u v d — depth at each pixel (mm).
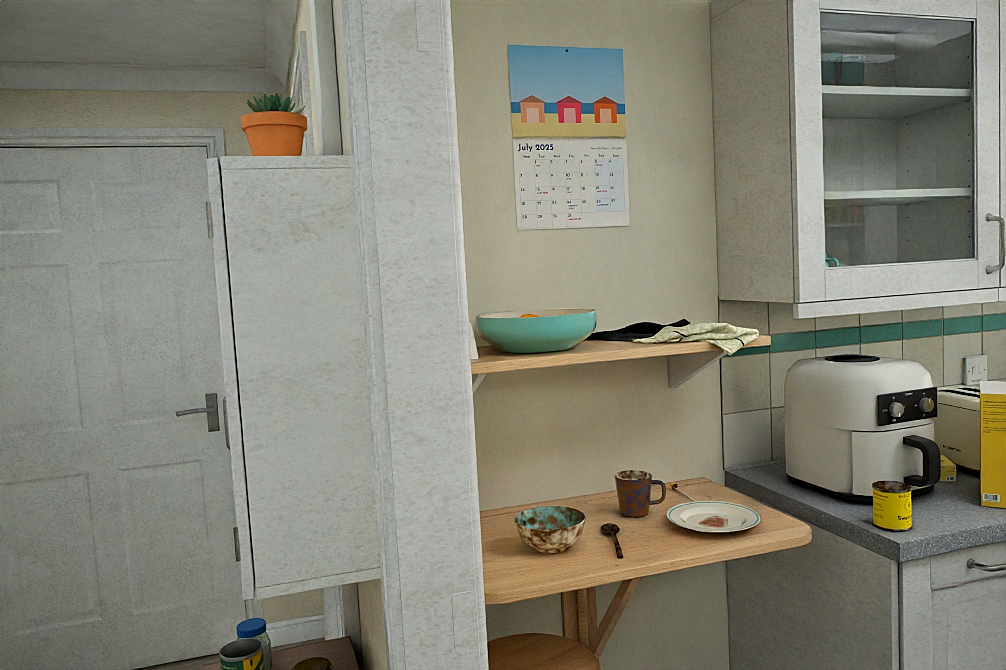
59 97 2735
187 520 2958
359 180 951
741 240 1886
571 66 1838
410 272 962
